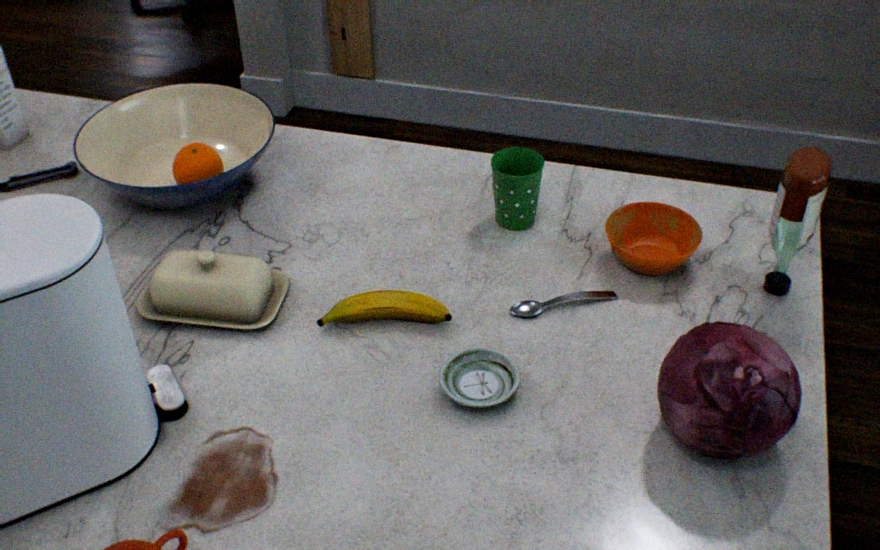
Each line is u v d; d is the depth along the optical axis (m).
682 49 2.993
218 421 1.139
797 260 1.344
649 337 1.233
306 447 1.106
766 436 1.002
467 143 3.298
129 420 1.048
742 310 1.268
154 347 1.237
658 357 1.205
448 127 3.380
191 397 1.169
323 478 1.072
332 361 1.211
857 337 2.537
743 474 1.064
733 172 3.132
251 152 1.523
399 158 1.562
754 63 2.957
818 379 1.171
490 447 1.100
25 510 1.031
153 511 1.043
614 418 1.130
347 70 3.355
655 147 3.211
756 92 3.012
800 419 1.123
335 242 1.397
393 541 1.007
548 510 1.033
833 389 2.398
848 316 2.599
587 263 1.349
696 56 2.994
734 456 1.021
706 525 1.014
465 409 1.145
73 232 0.939
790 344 1.218
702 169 3.149
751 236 1.387
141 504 1.050
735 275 1.322
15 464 0.990
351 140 1.607
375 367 1.202
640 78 3.091
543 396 1.159
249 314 1.249
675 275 1.325
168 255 1.285
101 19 4.105
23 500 1.022
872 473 2.198
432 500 1.046
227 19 4.080
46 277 0.890
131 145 1.546
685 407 1.013
